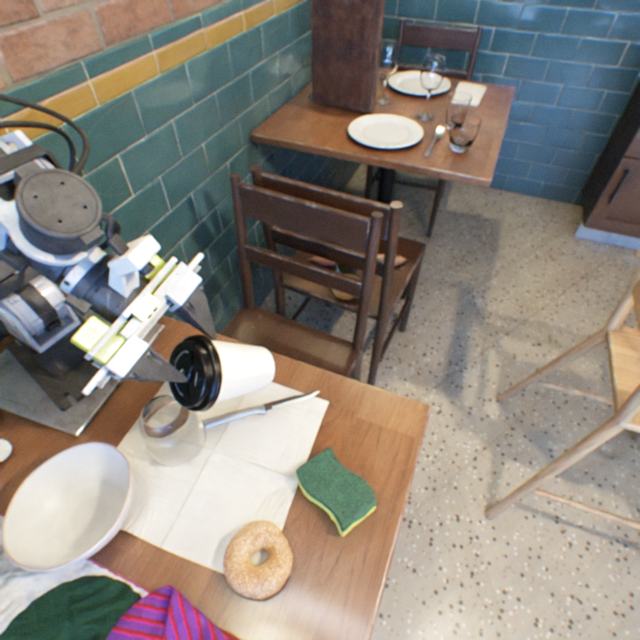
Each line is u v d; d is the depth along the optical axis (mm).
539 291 1963
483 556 1214
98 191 894
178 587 517
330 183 2294
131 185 975
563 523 1275
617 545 1235
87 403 681
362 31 1300
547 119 2202
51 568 470
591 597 1147
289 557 523
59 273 406
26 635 484
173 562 535
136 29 869
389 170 1673
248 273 1156
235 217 1037
